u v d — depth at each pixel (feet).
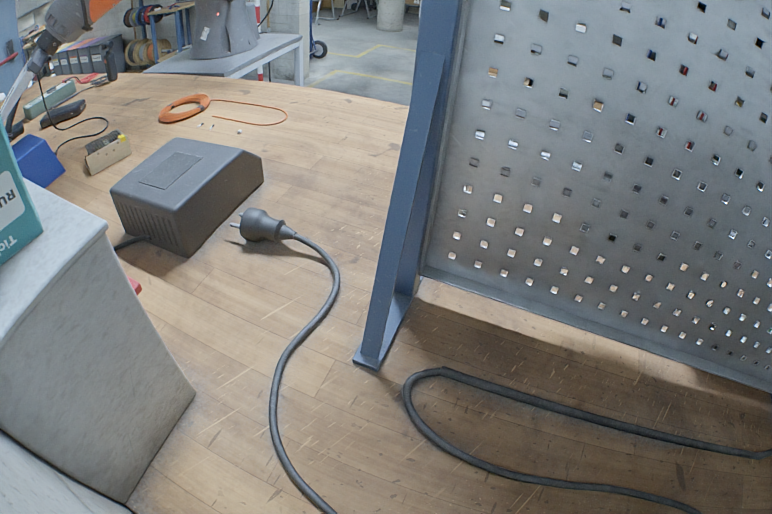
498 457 0.964
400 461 0.947
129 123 2.159
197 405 0.990
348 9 18.911
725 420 1.005
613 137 0.791
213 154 1.453
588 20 0.641
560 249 1.056
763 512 0.705
